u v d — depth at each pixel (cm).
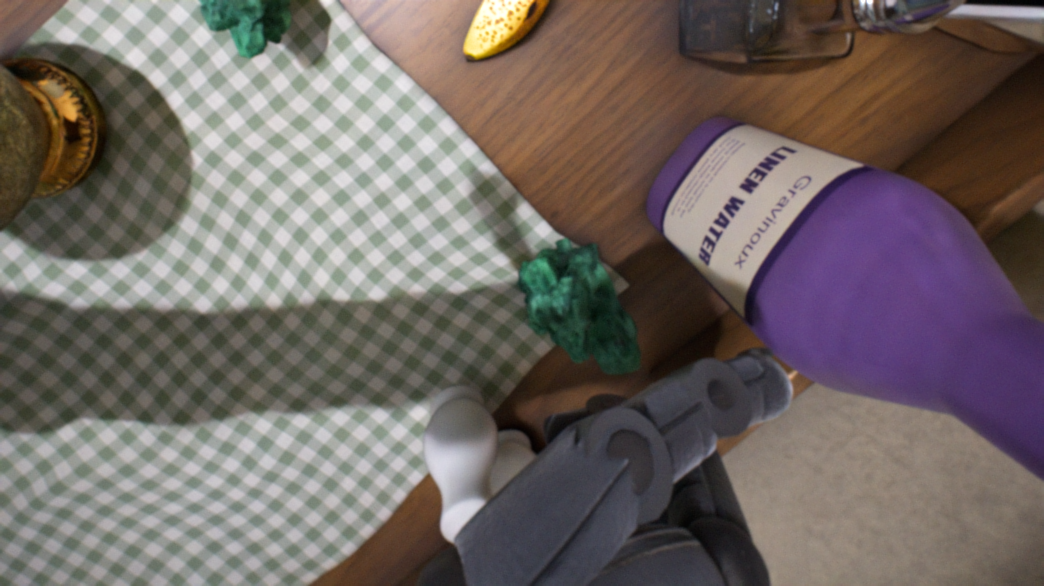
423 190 32.3
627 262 34.1
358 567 36.5
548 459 11.3
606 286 32.3
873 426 26.2
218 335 33.1
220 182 31.6
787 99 32.9
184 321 32.8
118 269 32.0
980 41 31.9
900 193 18.3
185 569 35.6
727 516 11.1
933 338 14.8
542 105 32.1
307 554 35.9
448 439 29.2
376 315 33.5
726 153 27.7
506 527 9.9
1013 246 28.2
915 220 17.3
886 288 16.5
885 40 32.7
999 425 13.0
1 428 33.2
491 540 9.8
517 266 33.5
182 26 30.0
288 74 30.7
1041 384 12.4
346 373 34.0
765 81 32.7
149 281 32.3
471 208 32.7
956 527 21.3
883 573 21.8
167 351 33.1
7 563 34.8
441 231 32.8
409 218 32.6
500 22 28.2
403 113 31.5
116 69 30.2
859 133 33.6
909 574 21.2
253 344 33.3
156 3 29.7
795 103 33.0
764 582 9.9
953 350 14.3
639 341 35.0
